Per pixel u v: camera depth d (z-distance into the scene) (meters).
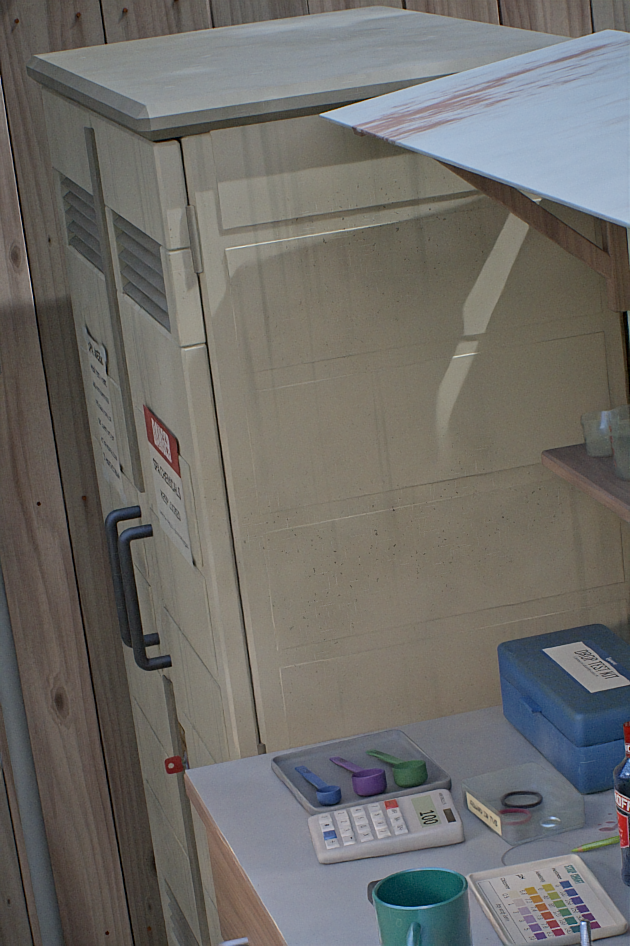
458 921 2.045
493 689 2.767
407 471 2.667
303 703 2.713
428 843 2.371
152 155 2.519
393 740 2.644
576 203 1.800
